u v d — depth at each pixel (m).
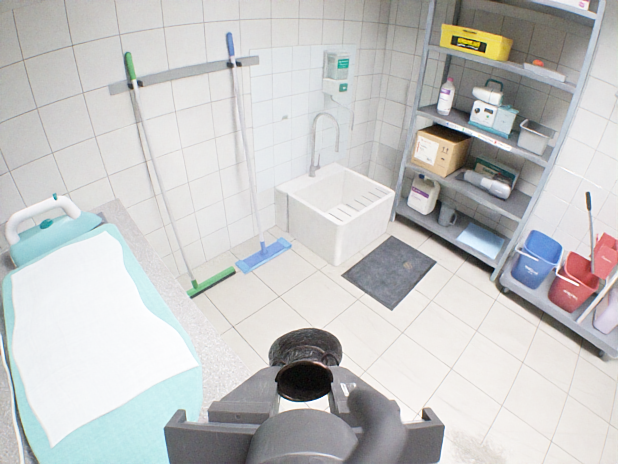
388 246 2.187
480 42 1.379
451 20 1.696
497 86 1.705
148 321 0.498
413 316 1.729
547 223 1.833
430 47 1.562
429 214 2.281
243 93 1.580
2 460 0.325
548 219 1.817
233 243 2.118
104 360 0.432
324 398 1.357
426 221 2.209
